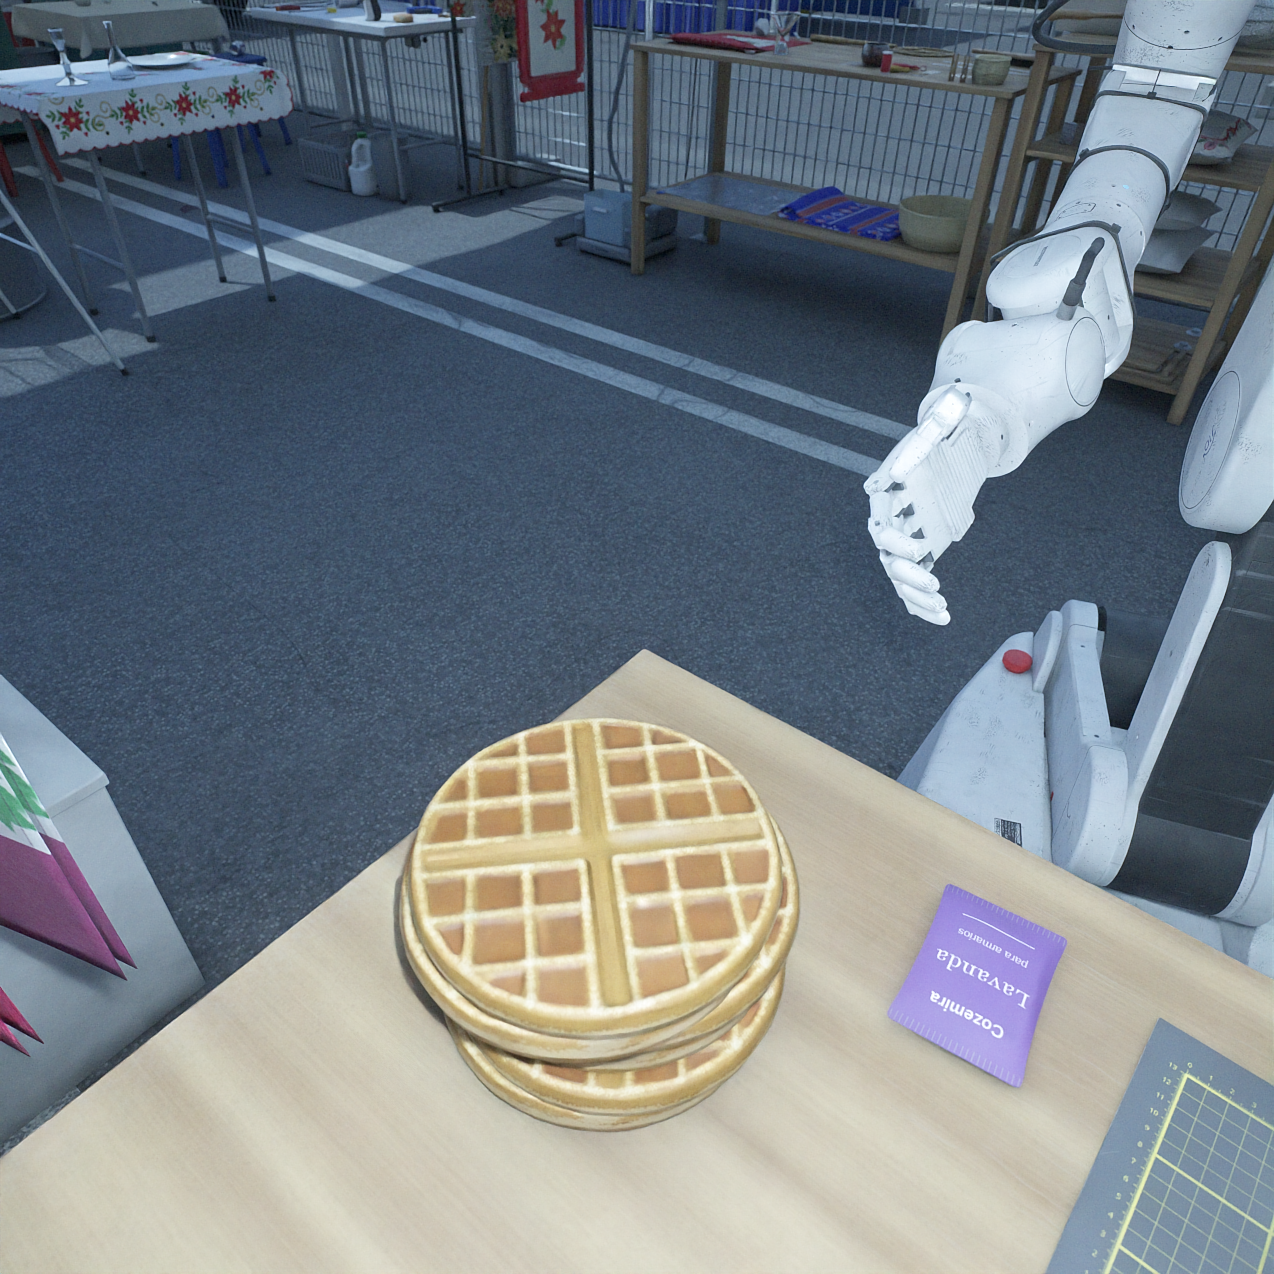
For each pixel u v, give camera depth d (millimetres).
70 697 1801
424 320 3364
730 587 2114
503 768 478
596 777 474
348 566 2156
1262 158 2644
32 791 532
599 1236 410
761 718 666
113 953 650
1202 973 514
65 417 2724
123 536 2240
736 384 2971
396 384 2935
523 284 3679
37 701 1791
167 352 3105
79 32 4406
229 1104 451
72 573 2119
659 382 2976
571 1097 423
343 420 2736
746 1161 435
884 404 2874
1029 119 2647
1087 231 671
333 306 3460
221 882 1475
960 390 626
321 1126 444
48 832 560
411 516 2329
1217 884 946
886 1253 406
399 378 2971
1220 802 928
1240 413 785
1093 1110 455
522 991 381
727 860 432
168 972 1271
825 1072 468
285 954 515
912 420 2790
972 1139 444
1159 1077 466
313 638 1951
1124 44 771
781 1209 419
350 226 4256
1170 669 922
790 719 1782
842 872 563
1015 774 1169
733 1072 442
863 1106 455
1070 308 613
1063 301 614
